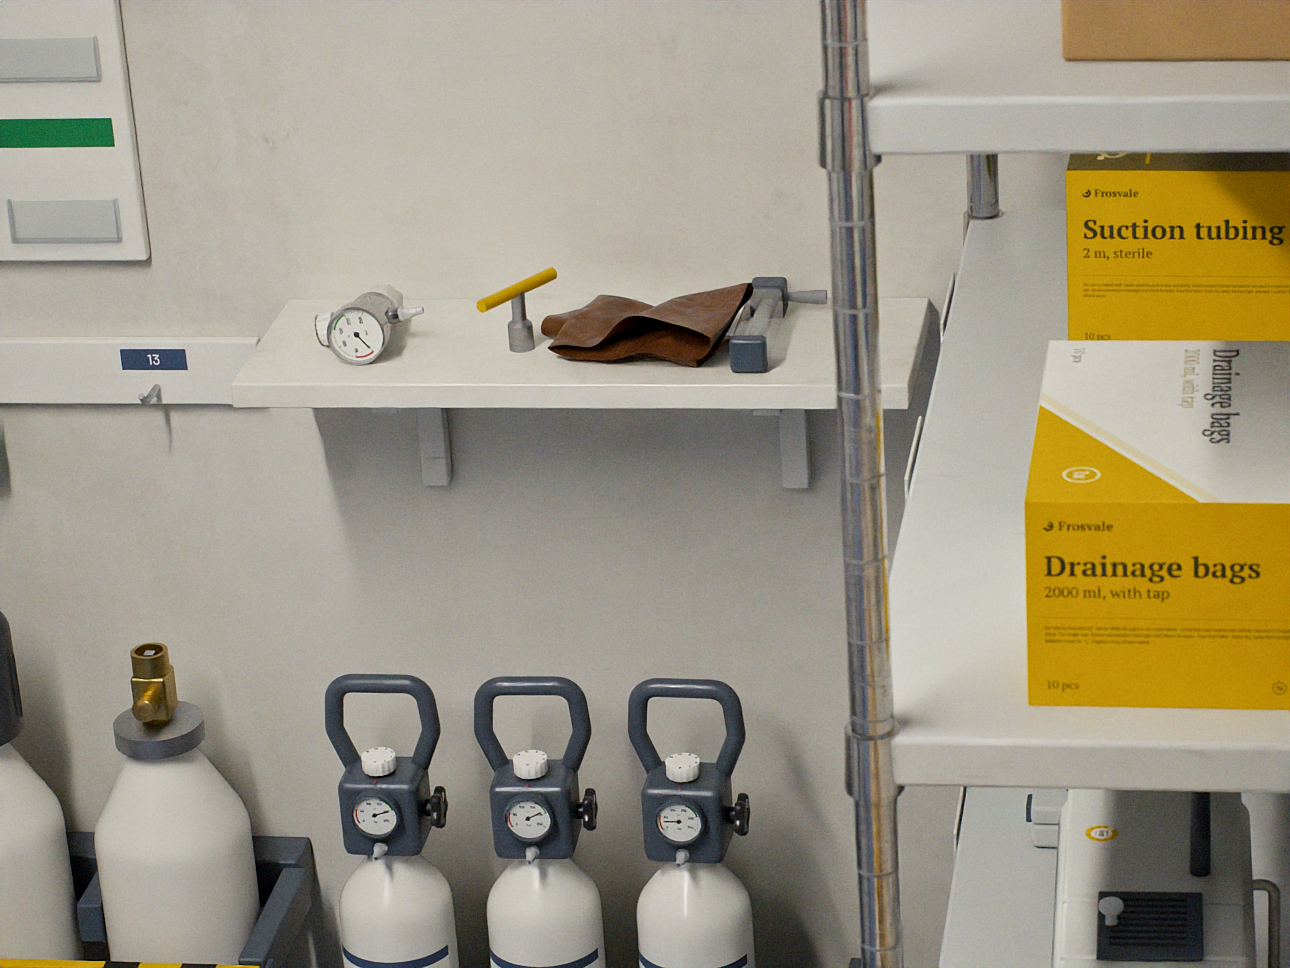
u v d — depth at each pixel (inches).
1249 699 80.85
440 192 121.02
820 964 131.05
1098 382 85.85
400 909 124.53
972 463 94.79
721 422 122.90
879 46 78.21
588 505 124.93
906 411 121.71
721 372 114.71
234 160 121.66
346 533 126.79
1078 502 79.53
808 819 128.68
